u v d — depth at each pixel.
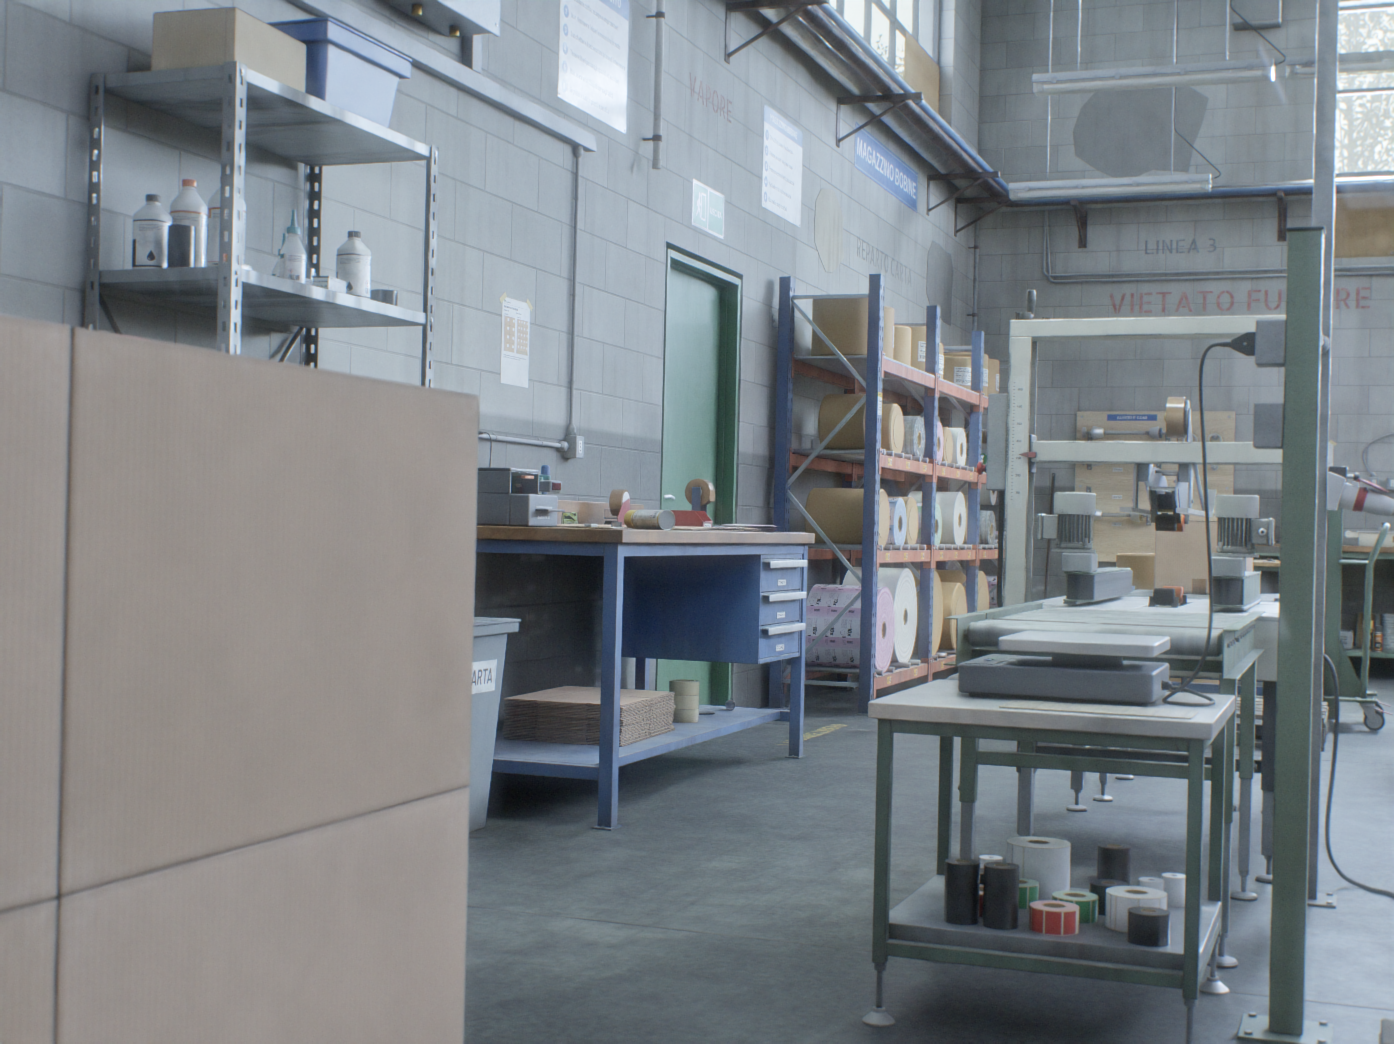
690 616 6.415
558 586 6.433
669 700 6.052
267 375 1.432
